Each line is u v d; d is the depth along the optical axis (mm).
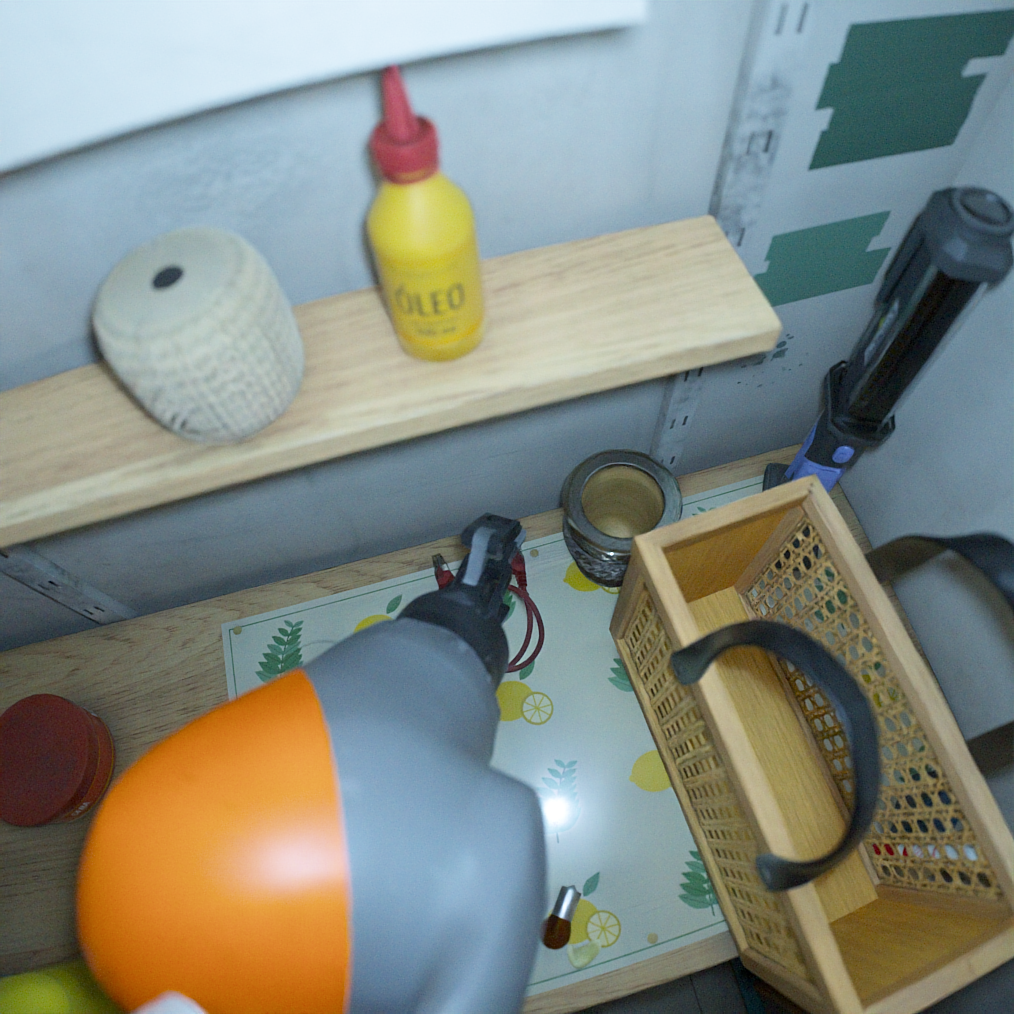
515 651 547
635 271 322
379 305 318
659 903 452
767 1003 1053
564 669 538
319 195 287
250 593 578
